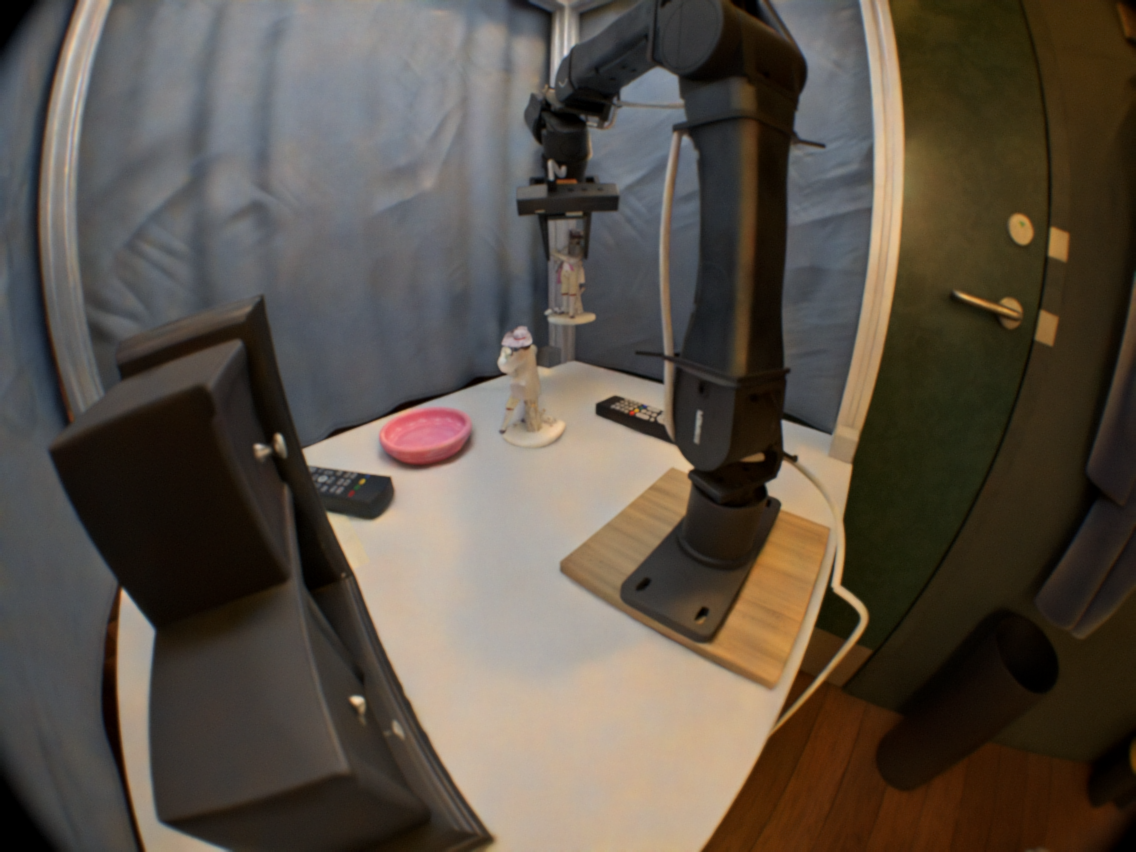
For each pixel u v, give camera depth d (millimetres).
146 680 116
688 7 145
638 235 655
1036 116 179
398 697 174
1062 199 206
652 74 507
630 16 209
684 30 156
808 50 342
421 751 144
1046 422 330
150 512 82
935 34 235
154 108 153
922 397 501
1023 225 280
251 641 100
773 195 193
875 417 572
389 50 360
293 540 162
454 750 160
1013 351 360
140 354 116
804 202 460
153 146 178
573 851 110
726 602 241
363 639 204
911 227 430
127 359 110
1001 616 414
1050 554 332
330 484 351
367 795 76
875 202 347
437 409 519
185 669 75
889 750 490
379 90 384
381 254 500
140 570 79
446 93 459
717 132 183
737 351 220
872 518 616
